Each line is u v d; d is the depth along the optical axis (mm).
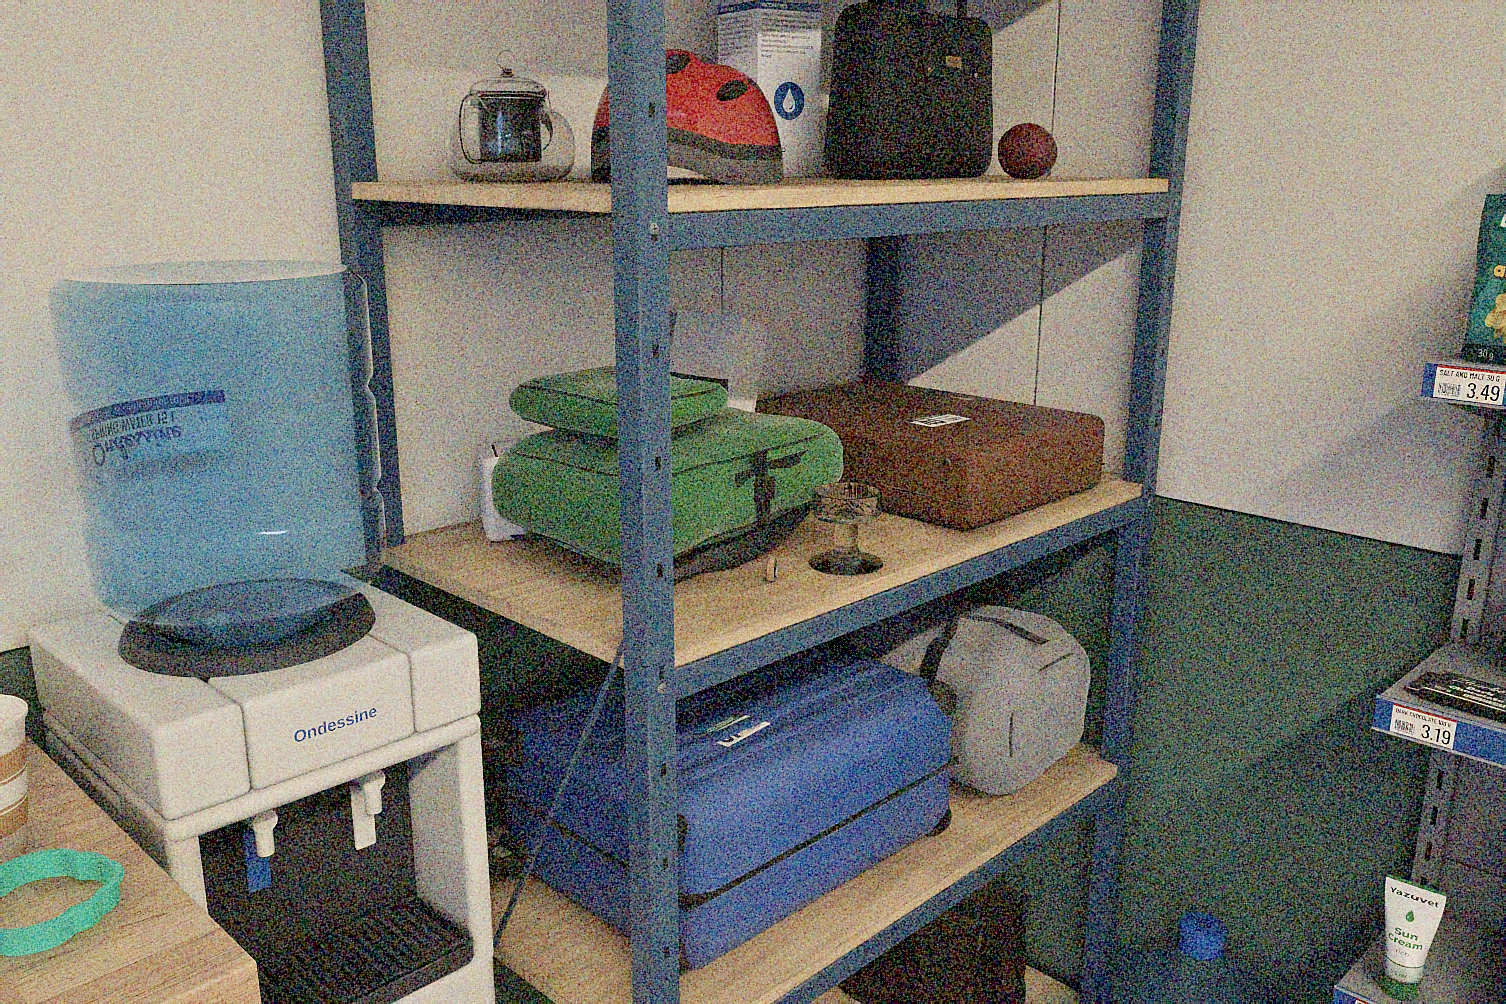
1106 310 1844
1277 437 1701
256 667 1138
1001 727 1731
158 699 1083
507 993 1822
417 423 1540
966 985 1926
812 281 1992
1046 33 1829
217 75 1298
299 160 1375
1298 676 1743
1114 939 2015
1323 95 1578
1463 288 1508
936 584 1473
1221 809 1864
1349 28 1543
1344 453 1642
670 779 1213
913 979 1985
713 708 1587
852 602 1370
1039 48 1841
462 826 1278
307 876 1279
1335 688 1709
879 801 1575
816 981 1454
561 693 1786
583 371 1440
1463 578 1509
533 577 1395
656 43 1034
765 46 1635
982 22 1681
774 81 1653
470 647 1230
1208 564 1806
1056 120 1844
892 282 2072
